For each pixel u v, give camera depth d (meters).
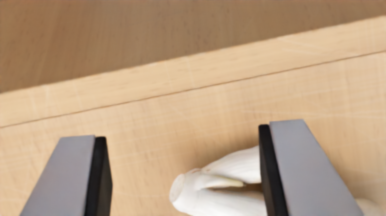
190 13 0.409
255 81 0.377
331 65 0.374
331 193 0.122
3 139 0.388
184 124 0.387
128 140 0.391
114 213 0.413
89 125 0.386
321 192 0.123
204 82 0.375
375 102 0.385
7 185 0.402
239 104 0.383
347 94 0.382
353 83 0.379
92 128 0.387
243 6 0.403
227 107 0.383
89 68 0.378
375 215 0.383
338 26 0.363
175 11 0.415
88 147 0.138
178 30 0.394
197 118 0.386
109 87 0.375
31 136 0.388
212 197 0.372
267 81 0.377
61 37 0.416
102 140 0.141
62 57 0.395
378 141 0.396
